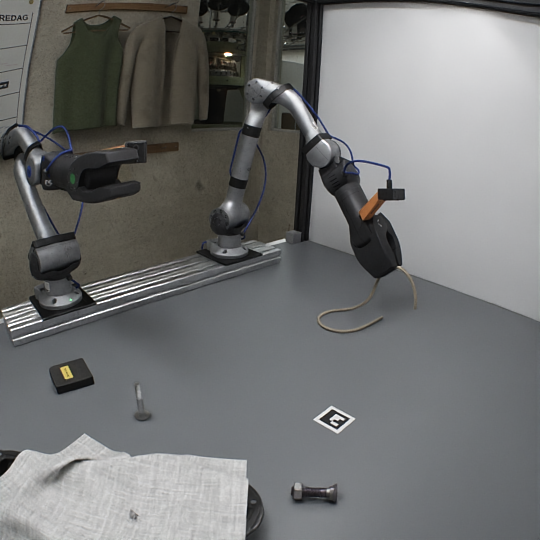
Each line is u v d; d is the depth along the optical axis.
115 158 0.577
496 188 0.983
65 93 1.611
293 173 2.721
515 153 0.917
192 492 0.441
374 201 0.863
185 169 2.447
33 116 1.631
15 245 1.773
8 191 1.660
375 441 0.586
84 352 0.752
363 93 1.191
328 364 0.779
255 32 2.496
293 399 0.678
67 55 1.532
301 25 4.485
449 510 0.445
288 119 3.392
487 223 1.026
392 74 1.105
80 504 0.390
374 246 0.891
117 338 0.813
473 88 0.945
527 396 0.670
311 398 0.682
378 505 0.468
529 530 0.373
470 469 0.515
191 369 0.738
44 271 0.770
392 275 1.220
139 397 0.587
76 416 0.580
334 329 0.892
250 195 2.914
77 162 0.597
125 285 0.957
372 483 0.506
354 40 1.154
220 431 0.595
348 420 0.632
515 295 1.007
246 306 0.987
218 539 0.374
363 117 1.216
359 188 0.939
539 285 0.949
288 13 4.104
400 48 1.058
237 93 5.616
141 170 2.226
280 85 0.947
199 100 2.242
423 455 0.553
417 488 0.492
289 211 2.824
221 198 2.728
